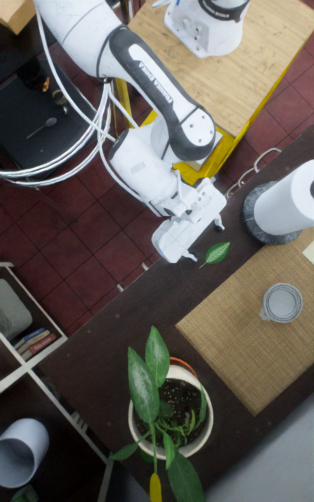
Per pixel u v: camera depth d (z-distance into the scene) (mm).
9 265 1506
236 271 754
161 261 756
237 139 1440
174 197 610
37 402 990
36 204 1572
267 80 829
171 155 592
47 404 990
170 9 831
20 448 974
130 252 1558
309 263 755
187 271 755
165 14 831
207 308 749
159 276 754
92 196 1574
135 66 501
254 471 720
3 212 1569
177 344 745
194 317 747
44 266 1554
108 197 1574
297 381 740
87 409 736
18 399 990
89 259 1556
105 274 1552
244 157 1586
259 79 829
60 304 1543
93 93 1605
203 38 795
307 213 523
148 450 575
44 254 1557
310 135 774
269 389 738
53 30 523
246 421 735
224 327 746
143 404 473
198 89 827
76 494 952
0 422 986
